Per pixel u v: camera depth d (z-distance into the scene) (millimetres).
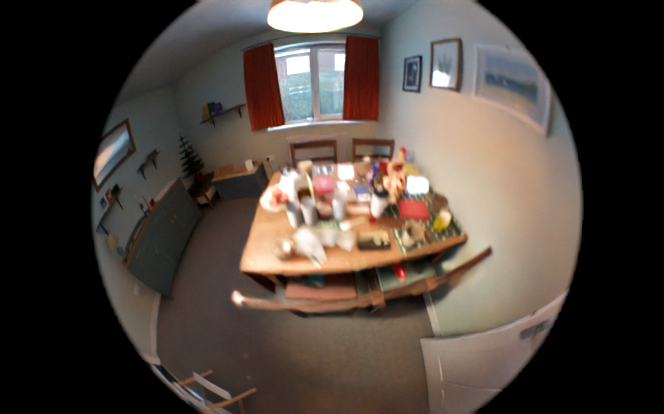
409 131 1106
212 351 471
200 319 673
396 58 860
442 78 501
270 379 452
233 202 1964
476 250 521
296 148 1143
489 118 323
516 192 267
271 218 720
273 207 765
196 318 660
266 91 1274
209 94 1071
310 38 900
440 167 811
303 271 518
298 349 712
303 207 610
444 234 613
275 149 1961
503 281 288
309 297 667
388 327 836
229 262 1231
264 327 814
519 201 252
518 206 259
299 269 523
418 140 1006
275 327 831
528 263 163
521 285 167
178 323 493
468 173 570
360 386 460
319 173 1026
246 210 1827
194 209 1485
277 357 631
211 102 1148
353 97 1489
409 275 733
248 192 1967
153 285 442
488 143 383
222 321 751
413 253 556
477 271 486
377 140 1167
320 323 892
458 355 284
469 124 470
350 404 318
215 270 1129
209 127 1428
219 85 1044
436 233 622
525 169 198
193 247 1290
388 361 610
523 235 222
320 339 791
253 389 311
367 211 748
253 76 1077
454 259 699
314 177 996
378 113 1699
